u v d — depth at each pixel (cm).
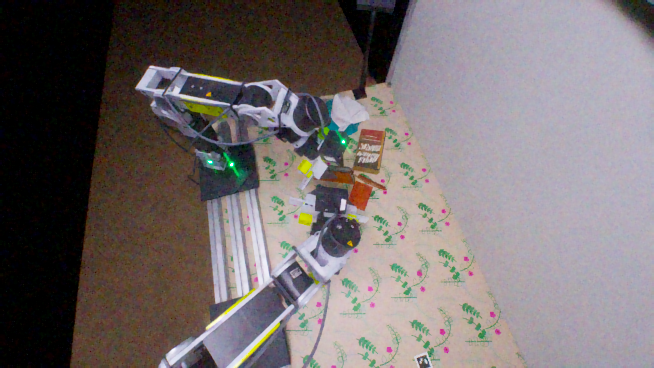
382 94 107.1
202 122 60.2
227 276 76.8
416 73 85.7
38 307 122.9
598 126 38.2
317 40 227.9
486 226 70.4
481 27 54.7
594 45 36.0
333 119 96.5
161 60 220.2
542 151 48.3
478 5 53.9
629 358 41.8
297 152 51.8
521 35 46.4
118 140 186.7
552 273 53.0
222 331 31.9
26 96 143.3
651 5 29.5
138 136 187.9
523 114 50.3
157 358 131.1
